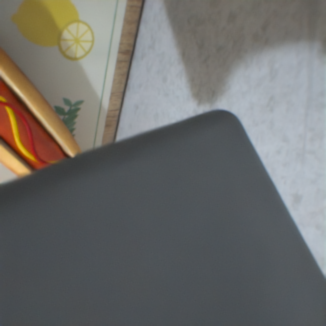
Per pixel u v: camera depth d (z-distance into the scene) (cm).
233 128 6.3
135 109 28.3
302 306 6.1
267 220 6.1
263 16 18.3
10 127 20.0
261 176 6.6
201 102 22.8
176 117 24.9
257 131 20.0
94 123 28.1
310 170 18.1
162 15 23.9
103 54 24.7
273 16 17.9
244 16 19.2
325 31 16.2
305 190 18.5
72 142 24.2
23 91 19.2
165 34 24.0
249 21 19.0
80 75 24.6
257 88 19.4
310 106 17.4
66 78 24.0
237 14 19.5
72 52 23.1
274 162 19.6
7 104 19.0
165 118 25.8
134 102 28.2
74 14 21.7
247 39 19.3
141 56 26.4
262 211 6.1
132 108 28.6
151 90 26.3
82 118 27.0
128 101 28.8
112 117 29.1
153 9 24.4
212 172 5.2
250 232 5.5
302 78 17.4
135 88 27.8
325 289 7.2
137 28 26.1
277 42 18.0
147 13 24.9
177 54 23.5
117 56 25.7
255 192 6.1
